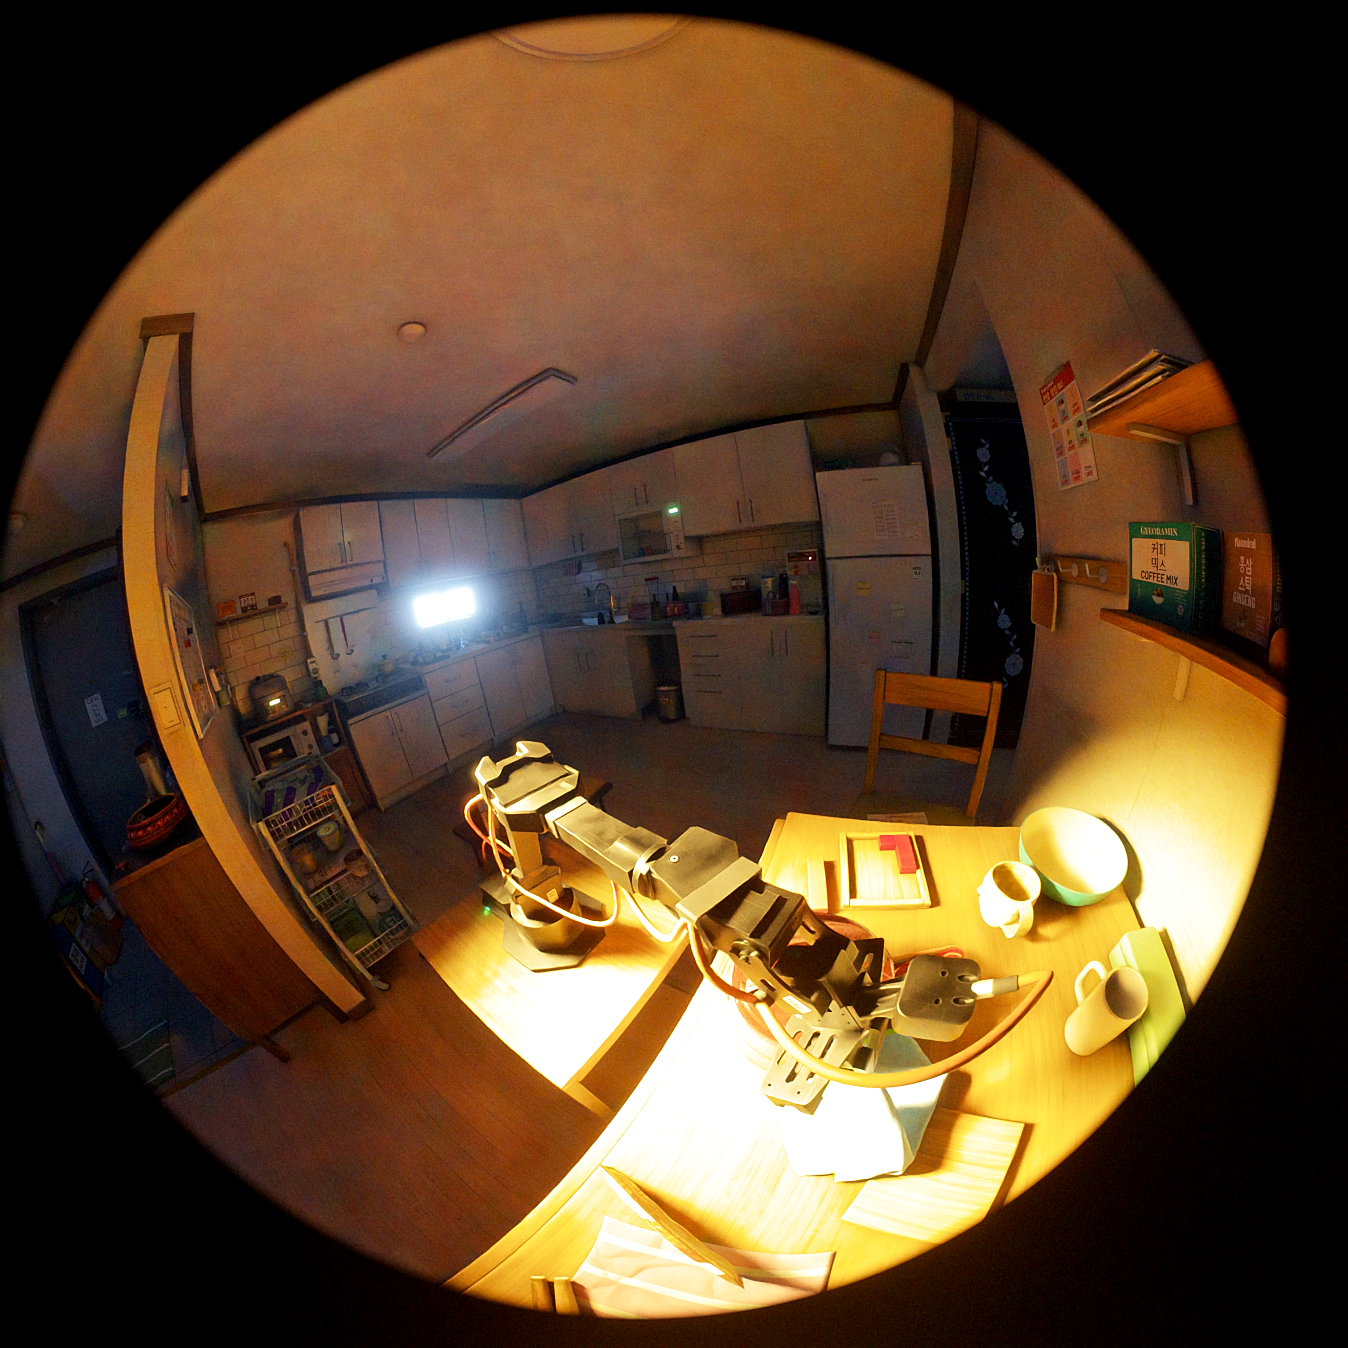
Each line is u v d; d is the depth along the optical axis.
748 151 0.294
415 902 1.331
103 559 0.611
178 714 0.452
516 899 0.542
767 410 2.168
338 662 2.270
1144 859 0.172
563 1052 0.358
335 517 1.929
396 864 1.584
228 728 1.070
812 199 0.423
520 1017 0.416
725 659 2.550
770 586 2.581
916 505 1.537
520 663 3.185
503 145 0.240
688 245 0.682
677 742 2.681
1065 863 0.309
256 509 1.586
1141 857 0.181
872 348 1.211
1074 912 0.229
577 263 0.731
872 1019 0.165
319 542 1.856
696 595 3.114
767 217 0.530
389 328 0.776
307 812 0.810
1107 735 0.354
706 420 2.344
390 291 0.608
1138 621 0.194
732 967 0.318
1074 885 0.263
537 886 0.565
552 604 4.000
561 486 3.120
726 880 0.215
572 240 0.623
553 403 1.780
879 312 0.911
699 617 2.656
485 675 2.868
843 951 0.167
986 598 1.506
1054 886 0.260
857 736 2.069
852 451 2.133
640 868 0.250
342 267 0.423
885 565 1.729
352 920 0.934
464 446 1.959
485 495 3.362
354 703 1.966
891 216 0.395
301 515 1.713
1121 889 0.191
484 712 2.859
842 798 1.710
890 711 1.919
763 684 2.454
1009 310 0.358
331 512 1.897
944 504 1.449
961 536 1.500
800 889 0.509
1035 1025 0.135
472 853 1.693
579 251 0.676
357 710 1.983
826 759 2.099
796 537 2.546
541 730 3.247
